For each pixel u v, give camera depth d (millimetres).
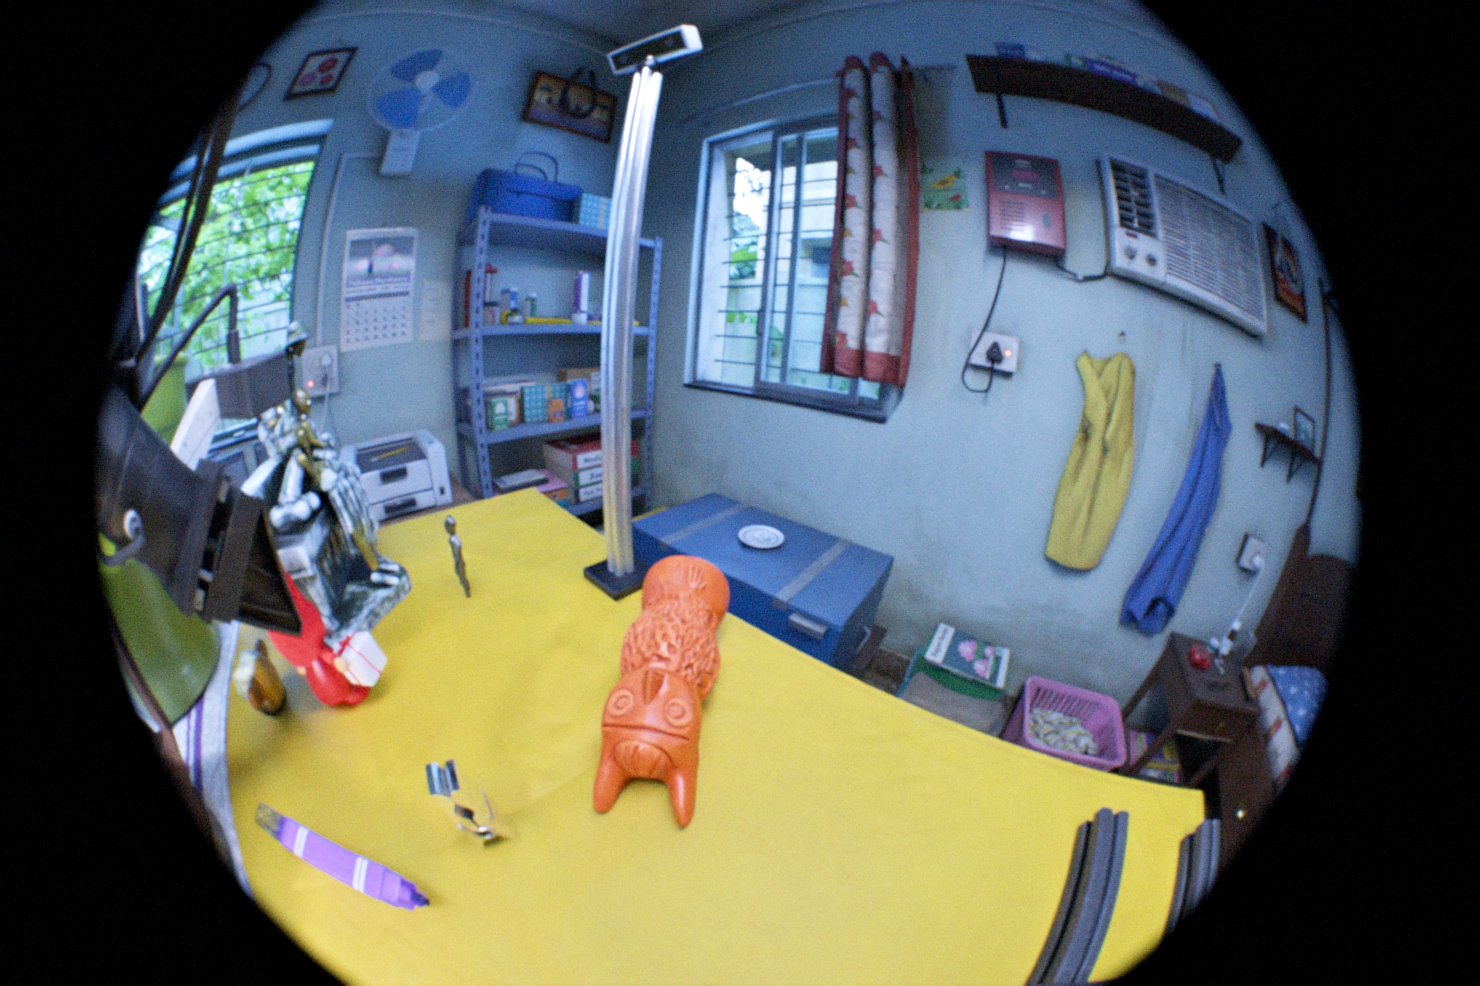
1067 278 718
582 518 1992
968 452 1048
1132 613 711
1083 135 479
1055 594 922
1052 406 850
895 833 151
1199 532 511
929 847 137
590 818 157
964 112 698
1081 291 701
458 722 196
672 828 159
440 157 856
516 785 165
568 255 1492
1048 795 144
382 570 297
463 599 324
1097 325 698
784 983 66
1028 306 823
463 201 1027
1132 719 697
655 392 1837
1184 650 513
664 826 160
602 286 1690
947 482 1110
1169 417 597
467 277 1130
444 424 1294
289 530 188
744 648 316
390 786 126
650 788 184
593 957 73
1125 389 650
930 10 516
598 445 1645
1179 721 384
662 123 1411
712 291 1670
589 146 1320
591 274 1620
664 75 1307
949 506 1120
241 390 71
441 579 345
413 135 691
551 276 1469
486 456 1171
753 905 114
